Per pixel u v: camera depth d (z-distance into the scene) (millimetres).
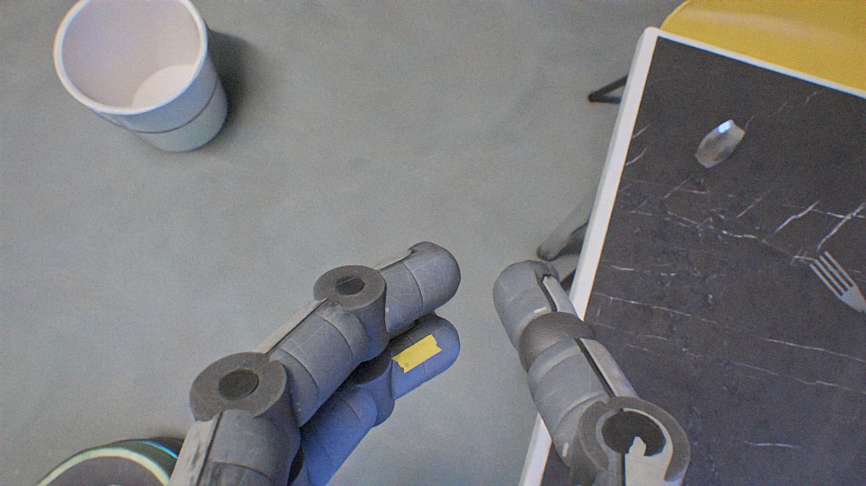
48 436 1248
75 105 1416
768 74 675
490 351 1320
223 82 1443
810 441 586
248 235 1360
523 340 146
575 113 1458
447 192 1400
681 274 619
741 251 627
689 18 977
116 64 1333
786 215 638
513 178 1414
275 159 1404
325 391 124
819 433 588
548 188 1411
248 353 121
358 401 143
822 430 588
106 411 1263
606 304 609
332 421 138
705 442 582
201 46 1174
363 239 1367
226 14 1485
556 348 136
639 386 592
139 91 1428
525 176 1416
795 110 666
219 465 99
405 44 1484
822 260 627
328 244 1362
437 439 1274
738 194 641
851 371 603
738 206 638
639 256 622
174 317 1313
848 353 607
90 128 1405
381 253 1362
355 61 1468
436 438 1275
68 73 1165
